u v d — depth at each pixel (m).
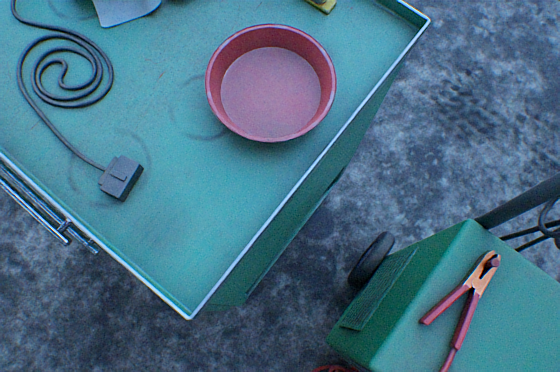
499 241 0.654
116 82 0.543
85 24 0.565
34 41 0.552
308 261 1.260
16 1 0.575
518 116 1.387
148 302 1.224
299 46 0.528
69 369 1.171
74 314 1.213
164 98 0.538
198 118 0.532
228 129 0.528
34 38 0.560
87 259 1.254
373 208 1.302
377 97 0.645
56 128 0.526
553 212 1.305
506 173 1.335
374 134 1.366
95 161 0.516
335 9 0.575
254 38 0.527
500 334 0.617
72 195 0.504
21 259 1.252
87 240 0.643
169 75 0.546
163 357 1.187
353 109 0.537
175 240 0.492
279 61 0.535
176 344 1.196
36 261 1.251
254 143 0.524
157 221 0.497
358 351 0.711
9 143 0.521
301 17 0.571
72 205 0.501
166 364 1.182
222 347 1.195
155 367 1.180
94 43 0.552
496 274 0.640
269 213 0.501
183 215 0.500
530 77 1.426
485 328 0.620
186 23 0.567
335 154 0.662
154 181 0.510
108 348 1.191
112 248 0.486
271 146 0.523
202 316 1.216
